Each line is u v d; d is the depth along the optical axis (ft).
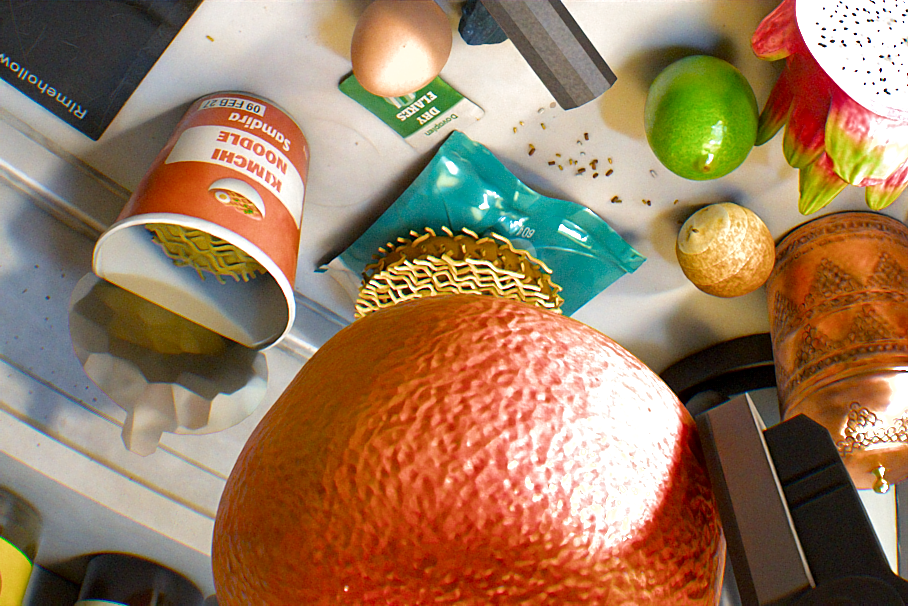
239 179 1.557
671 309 1.992
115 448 1.587
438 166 1.760
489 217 1.771
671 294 1.967
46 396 1.560
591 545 0.320
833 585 0.272
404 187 1.844
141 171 1.871
